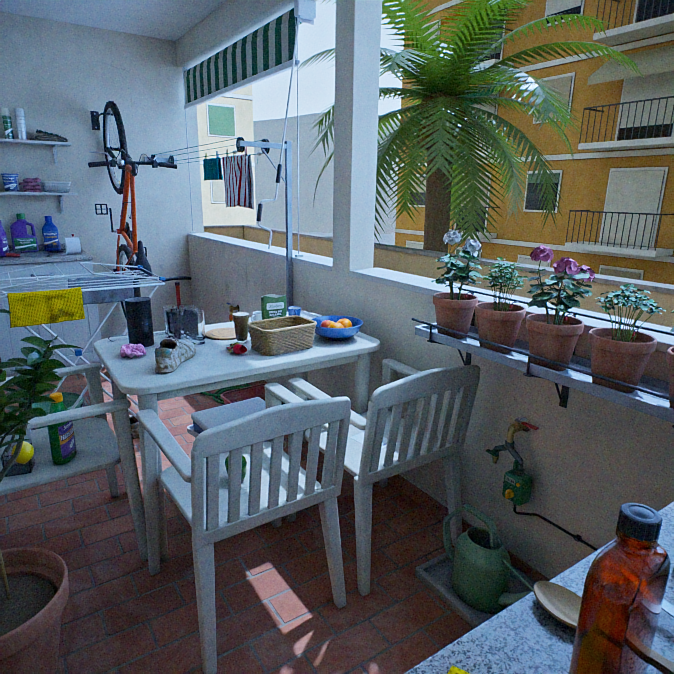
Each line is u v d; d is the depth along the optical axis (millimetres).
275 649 1588
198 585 1445
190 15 3576
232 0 3221
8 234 3884
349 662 1548
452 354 2037
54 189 3837
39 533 2105
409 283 2191
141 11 3510
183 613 1718
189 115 4392
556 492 1719
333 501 1670
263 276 3410
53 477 1736
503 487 1770
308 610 1738
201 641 1481
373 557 1996
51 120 3861
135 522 1897
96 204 3892
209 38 3604
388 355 2387
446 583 1852
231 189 3321
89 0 3320
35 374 1319
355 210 2492
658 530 422
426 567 1900
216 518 1413
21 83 3709
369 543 1780
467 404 1885
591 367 1396
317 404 1456
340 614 1724
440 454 1907
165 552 1942
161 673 1503
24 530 2122
